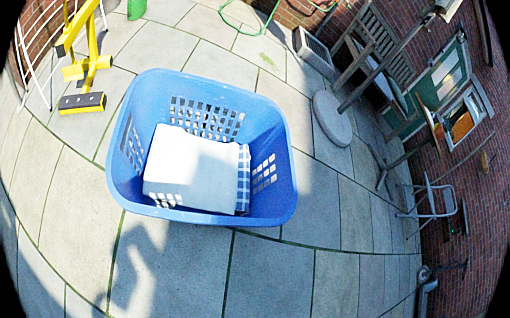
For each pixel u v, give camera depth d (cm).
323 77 159.9
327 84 157.8
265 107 66.6
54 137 39.1
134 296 41.9
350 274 86.8
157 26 91.0
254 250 69.7
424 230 171.6
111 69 66.0
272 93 111.6
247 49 119.5
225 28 119.4
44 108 36.0
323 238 87.5
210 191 61.4
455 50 90.2
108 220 46.8
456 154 132.2
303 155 103.1
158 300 45.8
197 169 63.1
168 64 84.1
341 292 79.4
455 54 94.0
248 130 74.4
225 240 66.2
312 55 148.9
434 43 109.2
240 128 73.2
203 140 68.9
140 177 56.3
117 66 68.6
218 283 58.3
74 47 54.4
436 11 43.1
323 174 105.4
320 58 150.9
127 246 47.6
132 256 47.3
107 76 63.7
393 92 155.7
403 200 168.0
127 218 51.2
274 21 164.1
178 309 47.8
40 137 32.5
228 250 65.1
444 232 131.0
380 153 168.1
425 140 101.7
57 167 37.7
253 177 76.8
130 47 76.0
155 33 88.0
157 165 54.6
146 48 81.0
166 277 50.7
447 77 126.9
